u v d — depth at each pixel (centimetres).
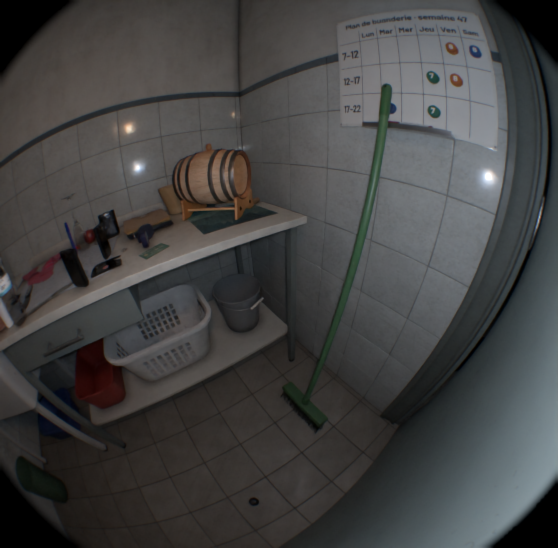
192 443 73.8
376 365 80.0
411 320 60.1
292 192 85.7
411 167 44.1
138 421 77.7
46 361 30.8
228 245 58.3
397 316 64.5
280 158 83.1
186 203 74.2
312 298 101.8
